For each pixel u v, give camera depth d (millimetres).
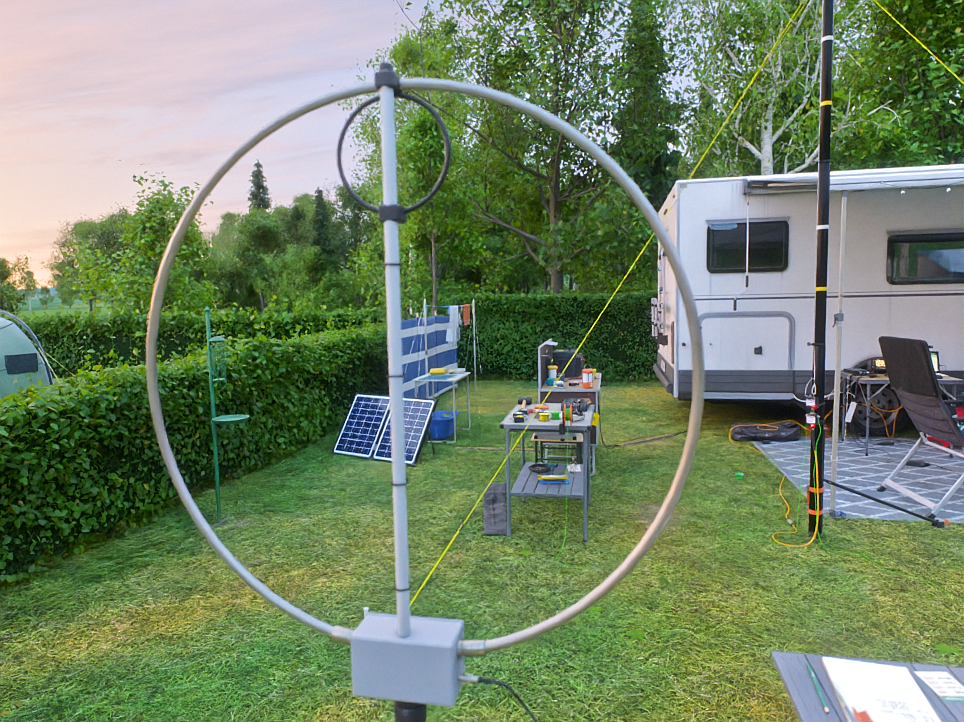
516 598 3060
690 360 6554
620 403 8603
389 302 951
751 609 2905
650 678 2395
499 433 6850
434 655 974
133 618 2940
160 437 1078
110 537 3886
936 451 5701
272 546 3770
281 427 5705
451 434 6732
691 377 6550
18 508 3125
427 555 3602
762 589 3102
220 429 4719
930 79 13525
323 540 3809
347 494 4761
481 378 11412
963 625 2730
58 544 3419
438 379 6379
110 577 3361
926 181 3789
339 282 41589
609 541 3754
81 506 3532
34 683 2407
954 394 5418
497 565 3436
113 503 3793
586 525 3715
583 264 18227
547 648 2599
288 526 4104
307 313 11636
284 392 5672
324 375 6545
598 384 5227
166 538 3888
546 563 3435
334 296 40383
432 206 11020
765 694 2262
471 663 2498
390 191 935
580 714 2188
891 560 3408
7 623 2888
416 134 10495
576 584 3197
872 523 3933
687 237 6453
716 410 7945
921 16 15144
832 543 3634
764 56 13078
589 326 10587
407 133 10598
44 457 3329
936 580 3148
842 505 4292
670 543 3705
